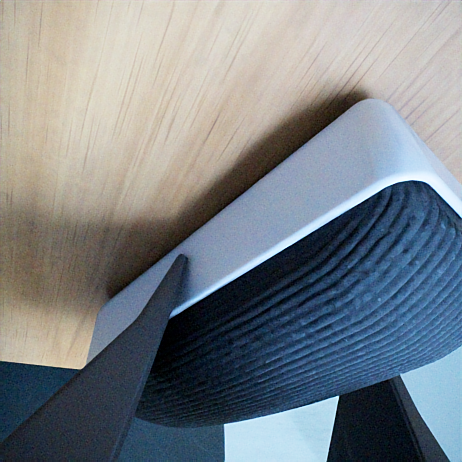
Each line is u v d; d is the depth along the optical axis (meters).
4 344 0.191
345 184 0.071
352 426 0.109
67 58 0.075
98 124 0.088
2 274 0.138
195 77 0.080
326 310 0.072
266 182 0.093
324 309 0.072
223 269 0.091
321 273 0.071
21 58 0.075
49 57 0.075
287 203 0.082
